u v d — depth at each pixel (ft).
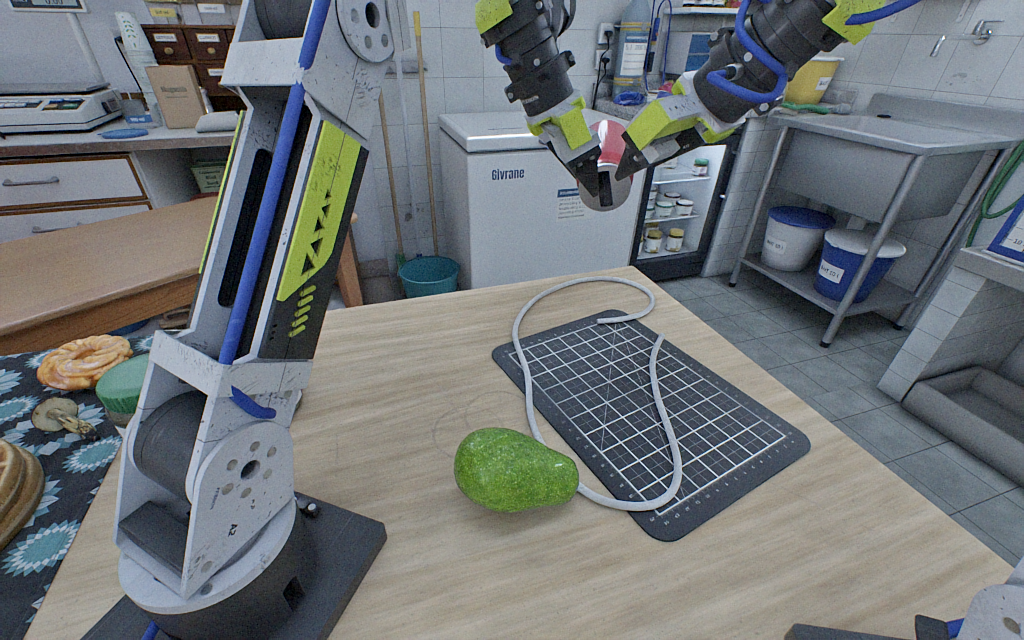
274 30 0.795
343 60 0.781
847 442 1.462
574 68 7.509
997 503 4.469
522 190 6.127
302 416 1.529
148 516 0.842
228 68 0.780
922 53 6.319
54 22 5.364
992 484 4.658
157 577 0.799
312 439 1.445
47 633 0.977
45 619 1.000
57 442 1.416
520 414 1.550
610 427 1.493
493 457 1.129
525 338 1.916
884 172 5.569
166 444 0.770
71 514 1.209
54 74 5.605
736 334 6.911
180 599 0.784
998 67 5.616
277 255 0.782
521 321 2.043
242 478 0.815
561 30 1.607
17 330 2.635
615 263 7.345
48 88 4.831
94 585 1.062
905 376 5.553
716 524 1.213
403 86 6.412
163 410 0.812
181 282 3.317
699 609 1.034
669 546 1.159
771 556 1.141
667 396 1.623
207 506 0.753
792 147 6.681
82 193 4.727
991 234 5.943
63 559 1.112
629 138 1.275
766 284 8.296
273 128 0.879
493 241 6.410
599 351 1.845
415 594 1.054
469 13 6.613
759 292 8.037
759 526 1.210
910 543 1.174
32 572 1.080
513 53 1.435
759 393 1.655
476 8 1.396
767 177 7.073
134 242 3.591
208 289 0.847
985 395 5.625
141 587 0.800
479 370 1.747
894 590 1.075
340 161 0.813
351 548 1.092
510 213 6.257
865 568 1.118
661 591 1.066
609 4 7.148
